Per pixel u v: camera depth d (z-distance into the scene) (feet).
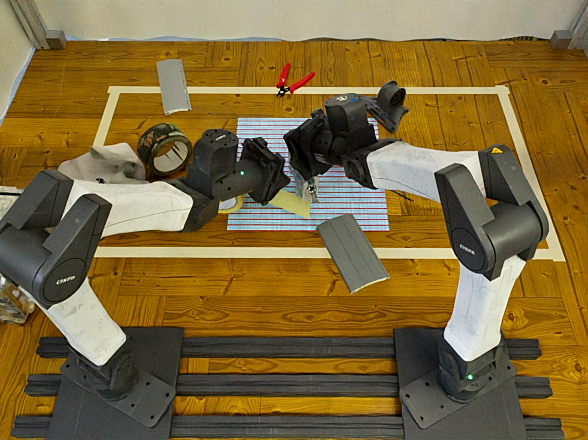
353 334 3.088
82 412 2.726
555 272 3.322
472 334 2.253
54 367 2.983
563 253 3.402
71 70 4.444
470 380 2.560
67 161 3.685
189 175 2.568
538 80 4.354
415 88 4.305
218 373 2.958
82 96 4.261
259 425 2.720
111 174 3.761
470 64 4.474
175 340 2.947
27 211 1.786
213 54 4.563
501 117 4.111
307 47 4.614
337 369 2.969
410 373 2.836
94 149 3.671
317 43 4.646
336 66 4.468
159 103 4.214
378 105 4.122
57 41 4.538
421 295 3.232
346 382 2.842
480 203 1.806
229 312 3.171
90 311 2.131
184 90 4.266
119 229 2.034
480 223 1.791
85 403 2.752
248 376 2.848
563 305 3.192
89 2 4.383
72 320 2.052
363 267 3.276
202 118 4.116
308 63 4.491
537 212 1.847
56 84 4.344
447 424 2.686
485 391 2.749
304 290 3.254
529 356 2.941
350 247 3.358
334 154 2.765
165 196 2.239
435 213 3.586
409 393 2.743
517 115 4.122
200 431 2.688
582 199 3.650
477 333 2.227
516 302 3.204
